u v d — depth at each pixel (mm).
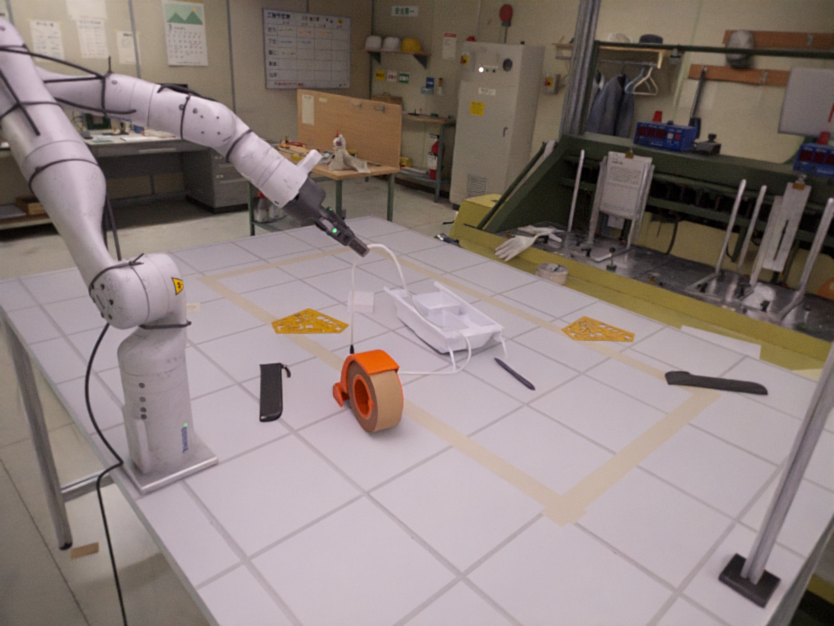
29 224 4528
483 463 1003
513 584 780
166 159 5569
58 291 1526
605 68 4989
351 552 812
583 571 807
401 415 1028
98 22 4872
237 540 818
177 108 925
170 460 914
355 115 4161
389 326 1462
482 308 1599
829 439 1135
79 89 908
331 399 1151
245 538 822
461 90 5678
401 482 947
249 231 5076
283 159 1011
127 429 912
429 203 6366
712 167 2294
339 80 6673
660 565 825
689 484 988
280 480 933
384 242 2068
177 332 856
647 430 1123
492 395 1202
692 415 1180
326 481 938
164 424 885
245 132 1000
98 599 1755
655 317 1964
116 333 1340
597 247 2436
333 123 4354
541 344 1425
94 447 1004
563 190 2803
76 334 1324
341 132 4315
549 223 2730
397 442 1041
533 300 1673
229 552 798
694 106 4506
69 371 1183
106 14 4891
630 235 2404
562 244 2443
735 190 2228
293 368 1249
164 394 867
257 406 1114
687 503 945
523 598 761
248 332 1385
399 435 1060
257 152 980
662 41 4464
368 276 1762
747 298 2011
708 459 1053
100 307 799
